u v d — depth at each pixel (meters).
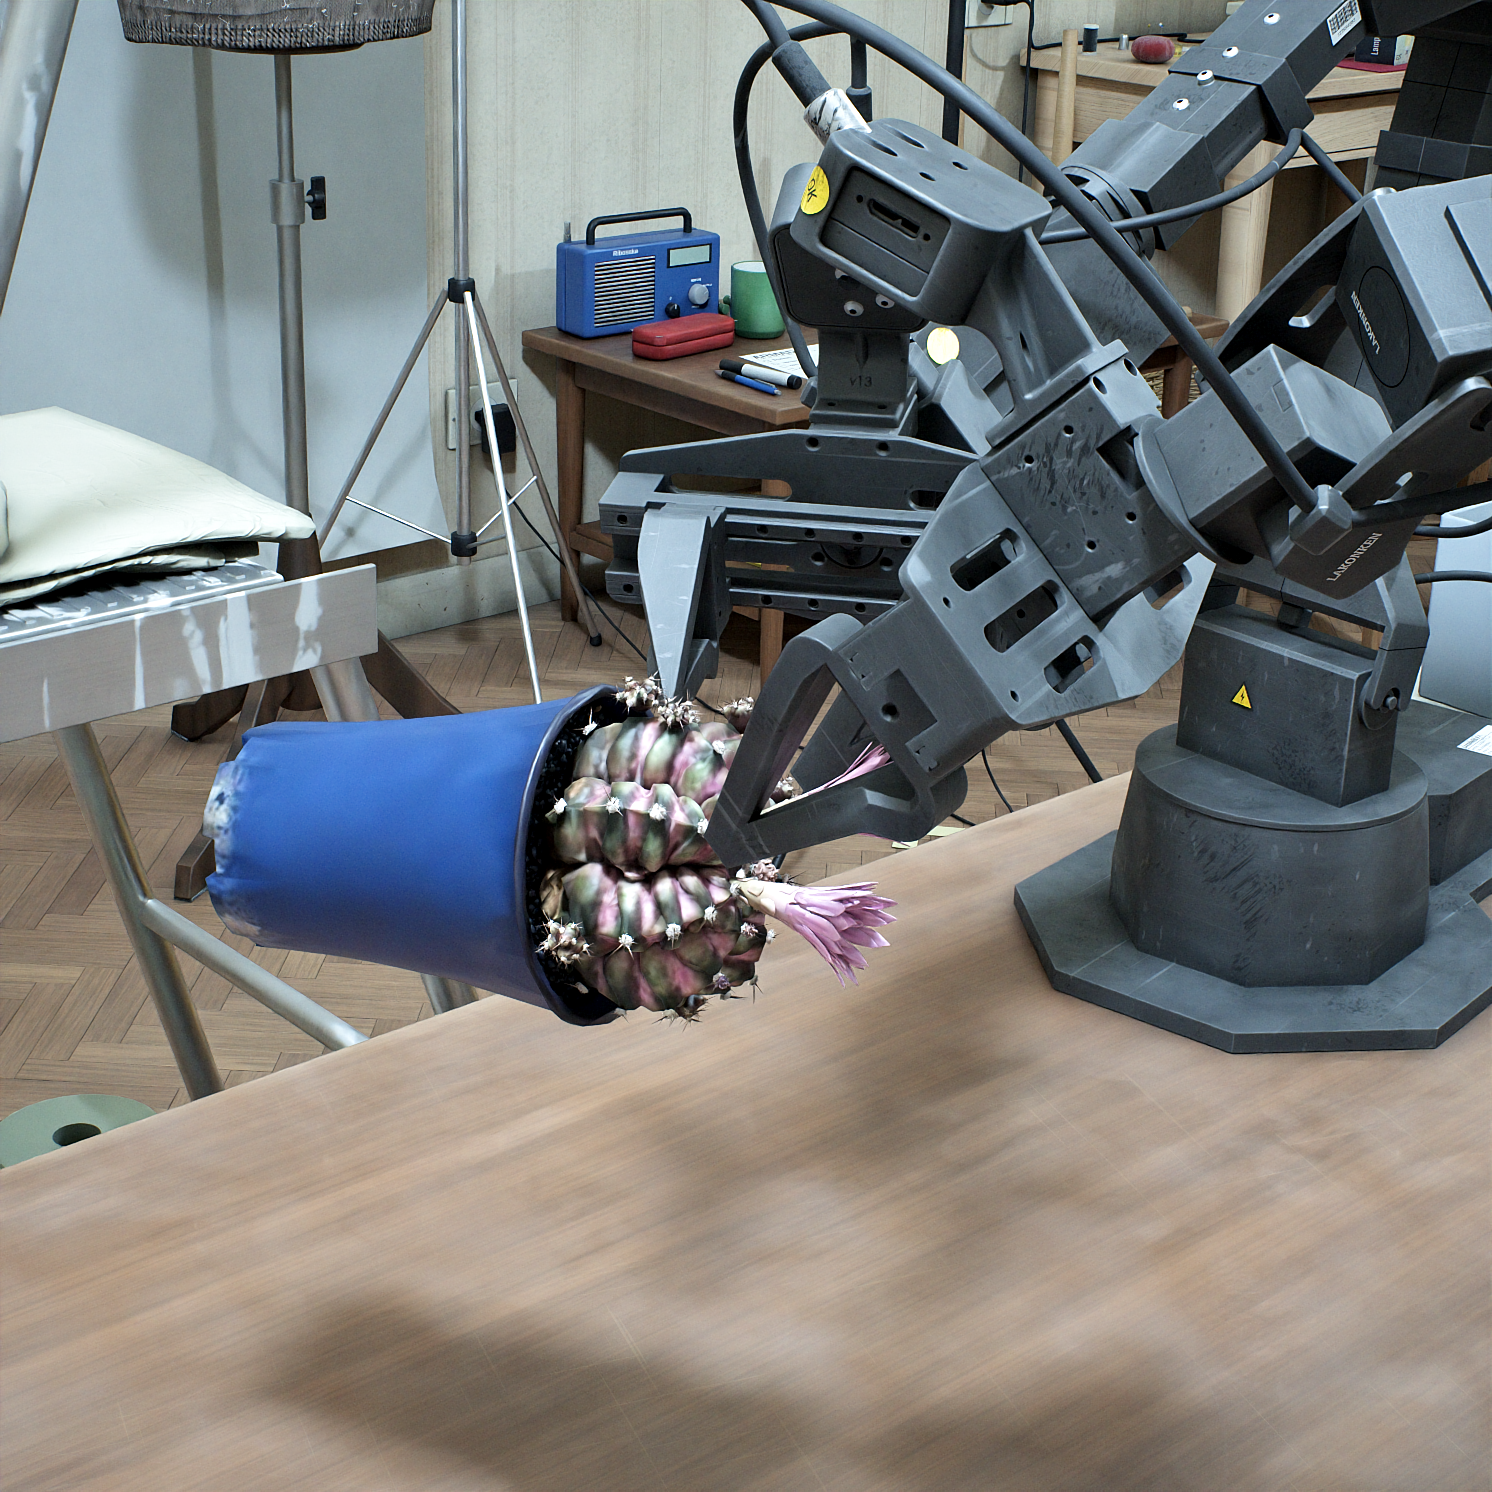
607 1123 0.995
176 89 3.229
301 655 1.119
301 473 3.010
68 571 1.075
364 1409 0.826
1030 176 4.338
